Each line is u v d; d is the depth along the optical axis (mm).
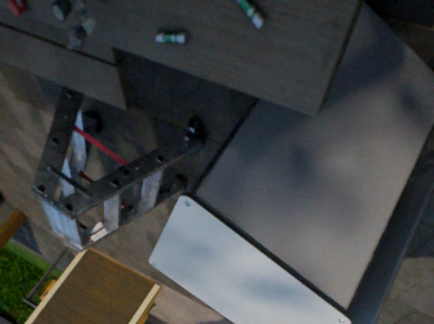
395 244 818
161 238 785
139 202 1812
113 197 1480
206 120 1468
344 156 716
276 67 430
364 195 720
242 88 480
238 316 971
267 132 664
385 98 775
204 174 606
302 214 665
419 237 1400
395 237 836
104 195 1363
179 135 1638
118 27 502
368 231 711
